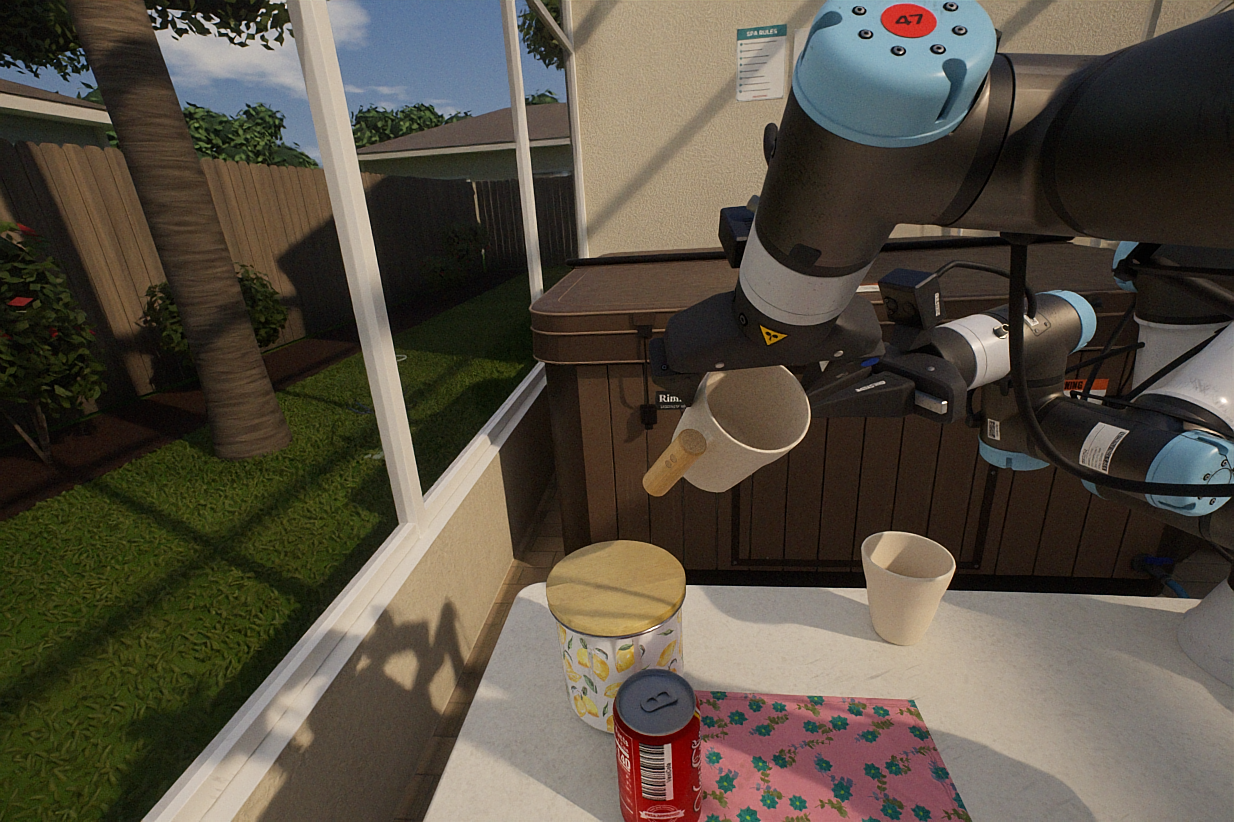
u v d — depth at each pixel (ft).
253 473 9.653
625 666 1.658
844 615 2.224
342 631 3.633
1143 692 1.836
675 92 12.132
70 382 10.959
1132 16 10.915
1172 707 1.784
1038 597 2.259
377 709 3.843
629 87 12.196
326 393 14.010
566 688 1.866
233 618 6.191
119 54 8.336
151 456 10.672
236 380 10.044
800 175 0.754
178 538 7.890
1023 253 0.872
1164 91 0.512
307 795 3.141
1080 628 2.097
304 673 3.270
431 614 4.679
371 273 4.023
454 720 4.778
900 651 2.036
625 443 5.736
